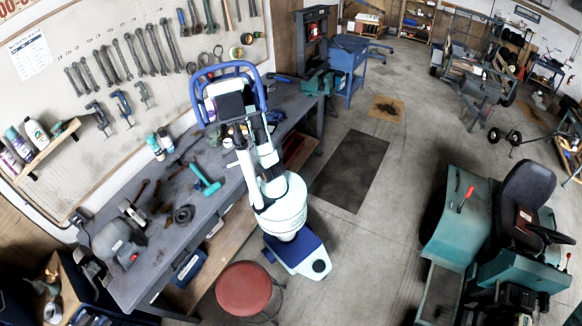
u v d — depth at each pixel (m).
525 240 0.966
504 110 3.353
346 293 1.594
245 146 0.859
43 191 0.747
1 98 0.436
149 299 0.903
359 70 4.225
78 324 0.643
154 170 1.332
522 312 0.724
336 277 1.689
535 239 0.958
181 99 1.443
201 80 1.533
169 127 1.465
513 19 3.958
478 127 2.966
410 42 5.781
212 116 1.632
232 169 1.317
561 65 3.441
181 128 1.567
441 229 1.336
